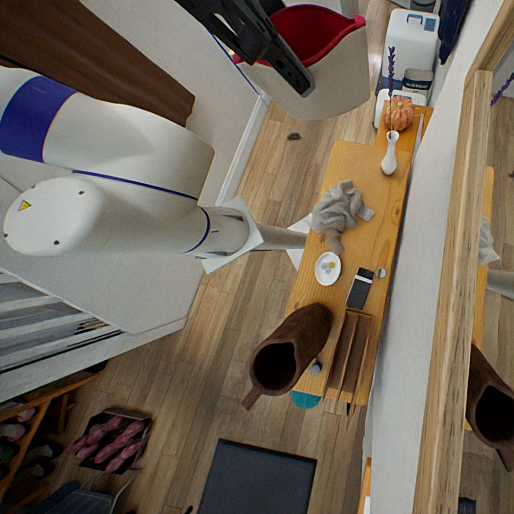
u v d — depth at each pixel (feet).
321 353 1.378
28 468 3.193
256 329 3.783
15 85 0.691
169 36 2.740
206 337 3.748
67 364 2.351
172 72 2.855
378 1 5.770
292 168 4.550
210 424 3.439
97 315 2.555
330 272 1.475
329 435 3.408
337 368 1.323
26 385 2.084
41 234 0.775
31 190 0.817
